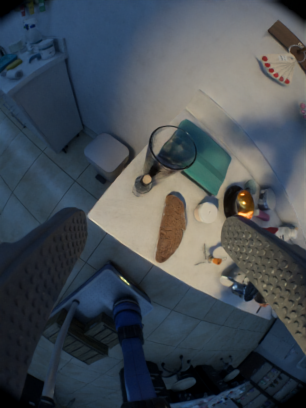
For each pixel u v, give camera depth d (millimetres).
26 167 1002
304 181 293
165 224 341
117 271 985
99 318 758
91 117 871
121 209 331
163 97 434
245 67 181
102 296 841
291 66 87
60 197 1082
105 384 822
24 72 280
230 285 311
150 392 139
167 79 351
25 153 1003
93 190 1165
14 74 231
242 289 302
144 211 344
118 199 331
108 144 816
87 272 1075
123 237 325
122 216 330
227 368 1142
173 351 1158
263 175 417
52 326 550
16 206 946
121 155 836
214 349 1304
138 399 113
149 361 1057
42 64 307
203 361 1237
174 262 350
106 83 492
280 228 459
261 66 150
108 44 277
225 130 388
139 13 138
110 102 617
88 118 908
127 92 497
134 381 182
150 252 338
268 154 350
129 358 311
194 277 361
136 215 338
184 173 374
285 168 331
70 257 51
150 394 132
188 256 362
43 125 647
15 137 966
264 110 247
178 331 1210
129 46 270
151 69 338
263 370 891
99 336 674
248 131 343
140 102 520
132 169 347
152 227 345
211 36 150
